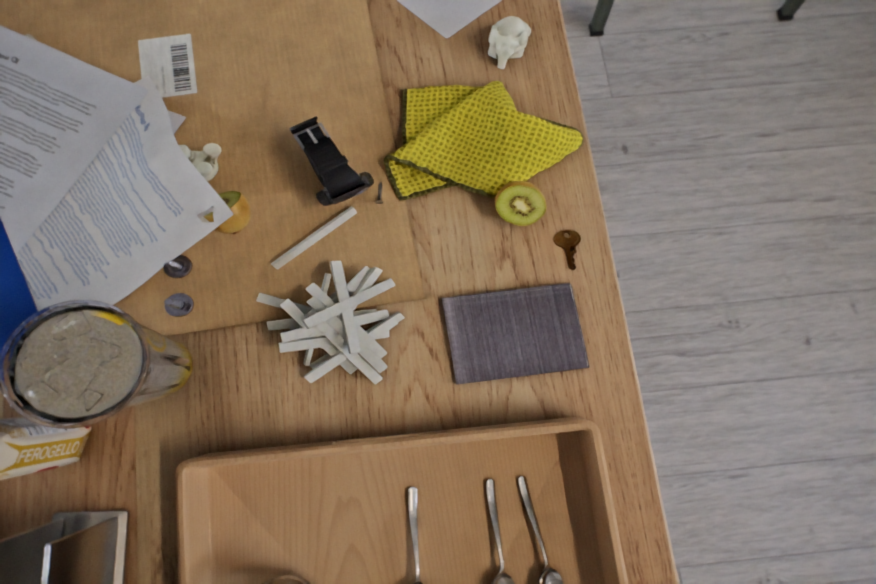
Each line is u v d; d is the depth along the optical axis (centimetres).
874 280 130.1
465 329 52.0
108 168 55.1
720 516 119.0
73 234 54.2
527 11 60.2
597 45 143.6
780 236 132.5
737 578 116.4
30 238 54.1
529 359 51.4
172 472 50.0
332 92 57.7
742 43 143.7
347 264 53.7
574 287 53.6
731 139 137.9
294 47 58.8
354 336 49.7
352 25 59.4
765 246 131.9
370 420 51.0
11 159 55.8
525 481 49.0
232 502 48.9
